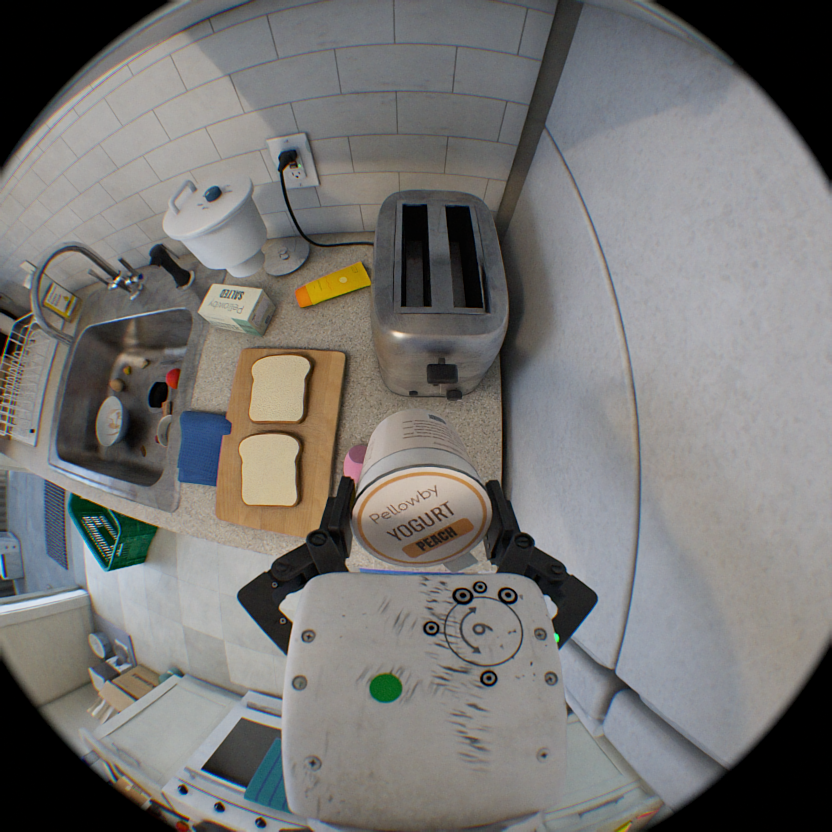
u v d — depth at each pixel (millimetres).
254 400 446
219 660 1113
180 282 509
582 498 250
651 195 134
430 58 204
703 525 108
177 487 442
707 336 113
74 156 173
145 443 648
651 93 87
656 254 146
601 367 231
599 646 170
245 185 273
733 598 73
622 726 103
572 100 185
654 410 163
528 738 51
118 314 526
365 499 142
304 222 518
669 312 143
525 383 425
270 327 509
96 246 424
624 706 114
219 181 276
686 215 109
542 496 341
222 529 434
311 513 426
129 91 130
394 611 94
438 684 69
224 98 220
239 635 1160
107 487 435
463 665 75
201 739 596
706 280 107
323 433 451
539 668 73
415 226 382
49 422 466
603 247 209
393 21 149
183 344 683
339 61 203
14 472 1255
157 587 1188
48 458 441
